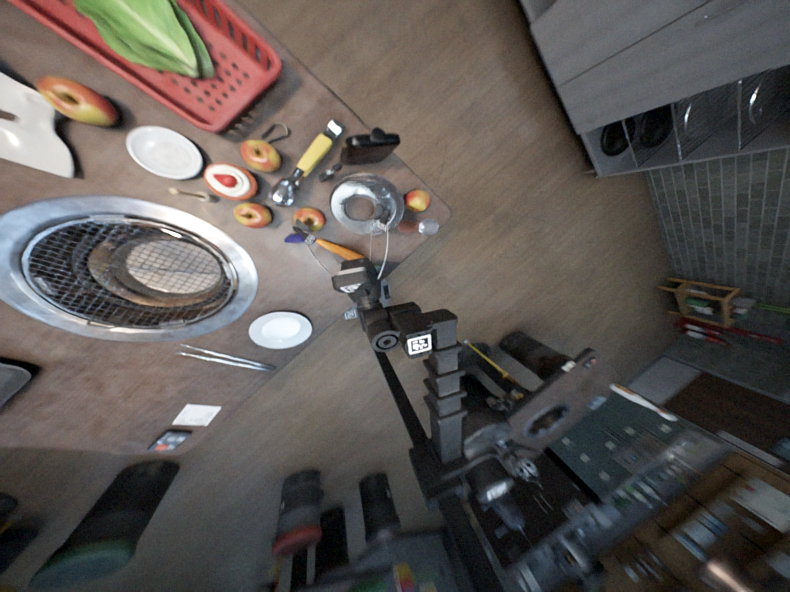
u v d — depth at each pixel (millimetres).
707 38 741
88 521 1096
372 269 365
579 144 1421
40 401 445
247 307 497
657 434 2596
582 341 2505
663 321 2993
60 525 1362
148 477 1299
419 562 2941
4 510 1203
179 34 289
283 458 1745
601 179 1602
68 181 337
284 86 370
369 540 1849
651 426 2665
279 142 398
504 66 1097
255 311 508
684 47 784
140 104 329
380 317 318
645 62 869
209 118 356
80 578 1012
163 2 271
